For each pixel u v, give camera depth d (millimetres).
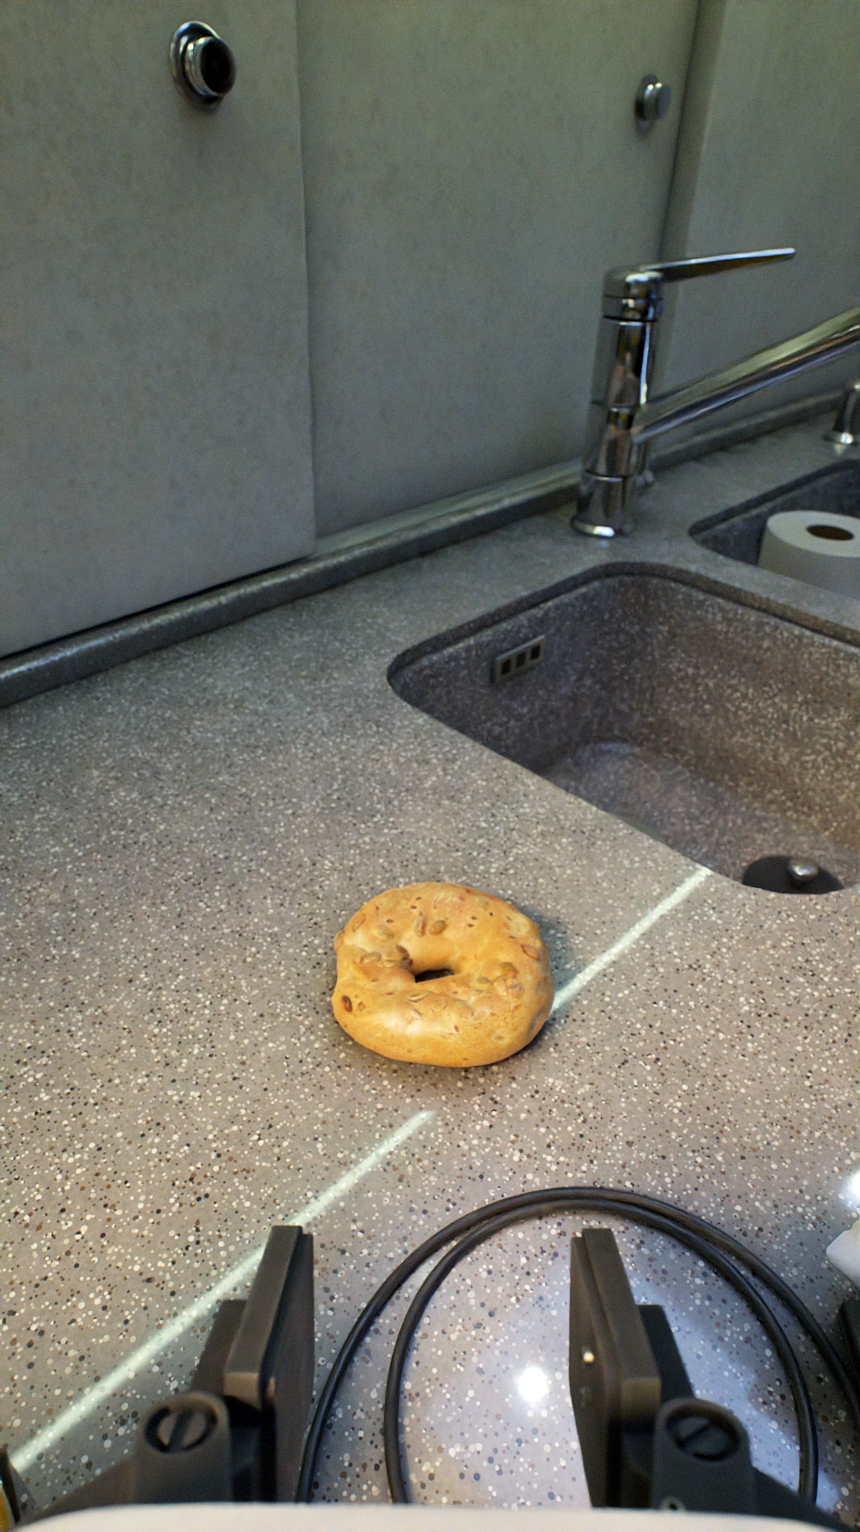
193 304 559
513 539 819
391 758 534
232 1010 381
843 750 726
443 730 560
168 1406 124
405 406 746
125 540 595
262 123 541
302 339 624
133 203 509
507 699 746
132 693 585
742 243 959
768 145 918
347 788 509
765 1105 350
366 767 526
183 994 387
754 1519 89
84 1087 348
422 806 498
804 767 756
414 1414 262
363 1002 357
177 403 580
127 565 604
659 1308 152
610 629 810
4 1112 338
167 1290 289
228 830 476
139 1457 114
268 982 394
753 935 424
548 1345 278
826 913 437
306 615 683
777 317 1076
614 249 846
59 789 501
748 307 1021
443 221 693
